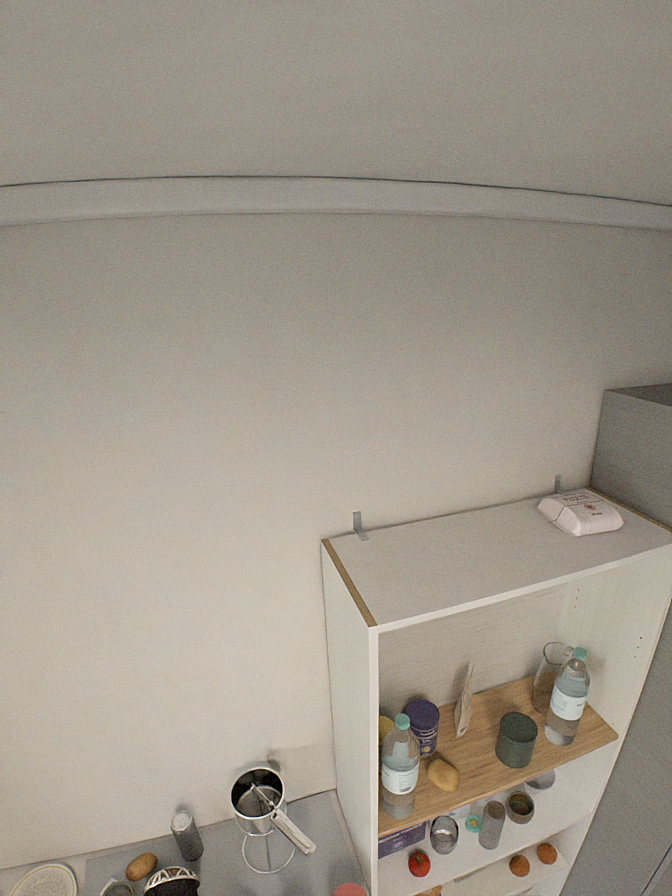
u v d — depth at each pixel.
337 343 0.937
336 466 1.030
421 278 0.943
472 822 1.335
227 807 1.305
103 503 0.902
